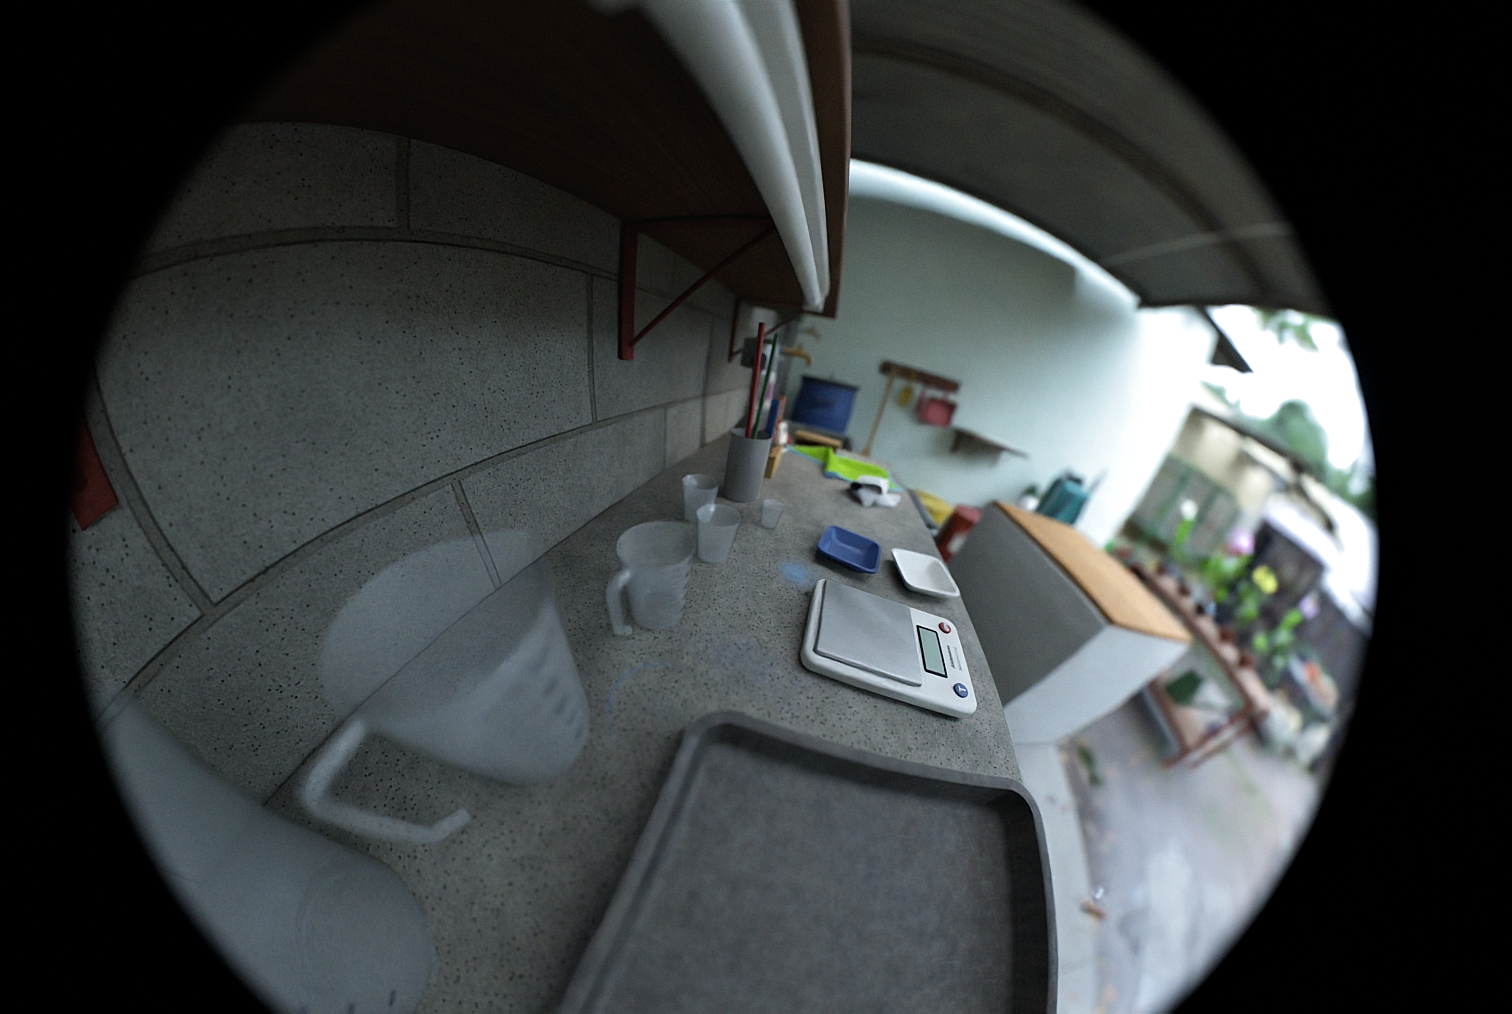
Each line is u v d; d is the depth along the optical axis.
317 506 0.116
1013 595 0.859
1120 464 1.369
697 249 0.354
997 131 0.467
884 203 1.186
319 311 0.079
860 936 0.095
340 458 0.124
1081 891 0.337
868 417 1.970
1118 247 0.600
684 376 0.569
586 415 0.354
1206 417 1.246
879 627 0.281
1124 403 1.174
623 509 0.462
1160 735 0.719
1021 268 1.078
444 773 0.140
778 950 0.091
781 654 0.276
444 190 0.104
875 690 0.238
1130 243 0.515
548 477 0.328
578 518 0.405
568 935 0.087
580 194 0.190
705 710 0.221
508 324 0.211
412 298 0.130
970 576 1.127
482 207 0.135
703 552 0.395
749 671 0.257
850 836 0.147
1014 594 0.855
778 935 0.099
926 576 0.411
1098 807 0.563
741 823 0.153
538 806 0.143
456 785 0.137
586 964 0.065
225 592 0.061
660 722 0.208
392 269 0.107
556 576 0.320
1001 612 0.898
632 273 0.314
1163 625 0.461
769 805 0.164
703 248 0.347
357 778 0.111
